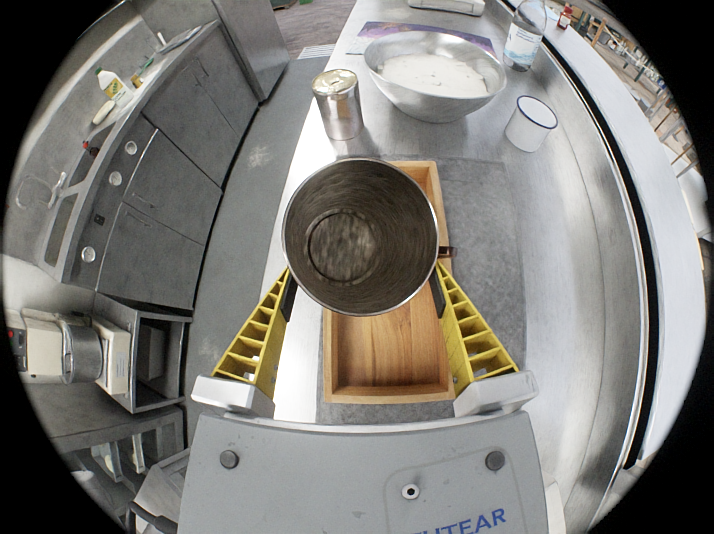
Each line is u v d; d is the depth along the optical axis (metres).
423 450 0.054
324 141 0.409
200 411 1.124
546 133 0.310
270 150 1.563
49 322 0.479
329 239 0.219
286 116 1.651
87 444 0.386
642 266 0.203
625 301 0.227
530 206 0.338
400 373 0.282
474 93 0.330
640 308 0.192
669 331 0.157
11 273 0.332
